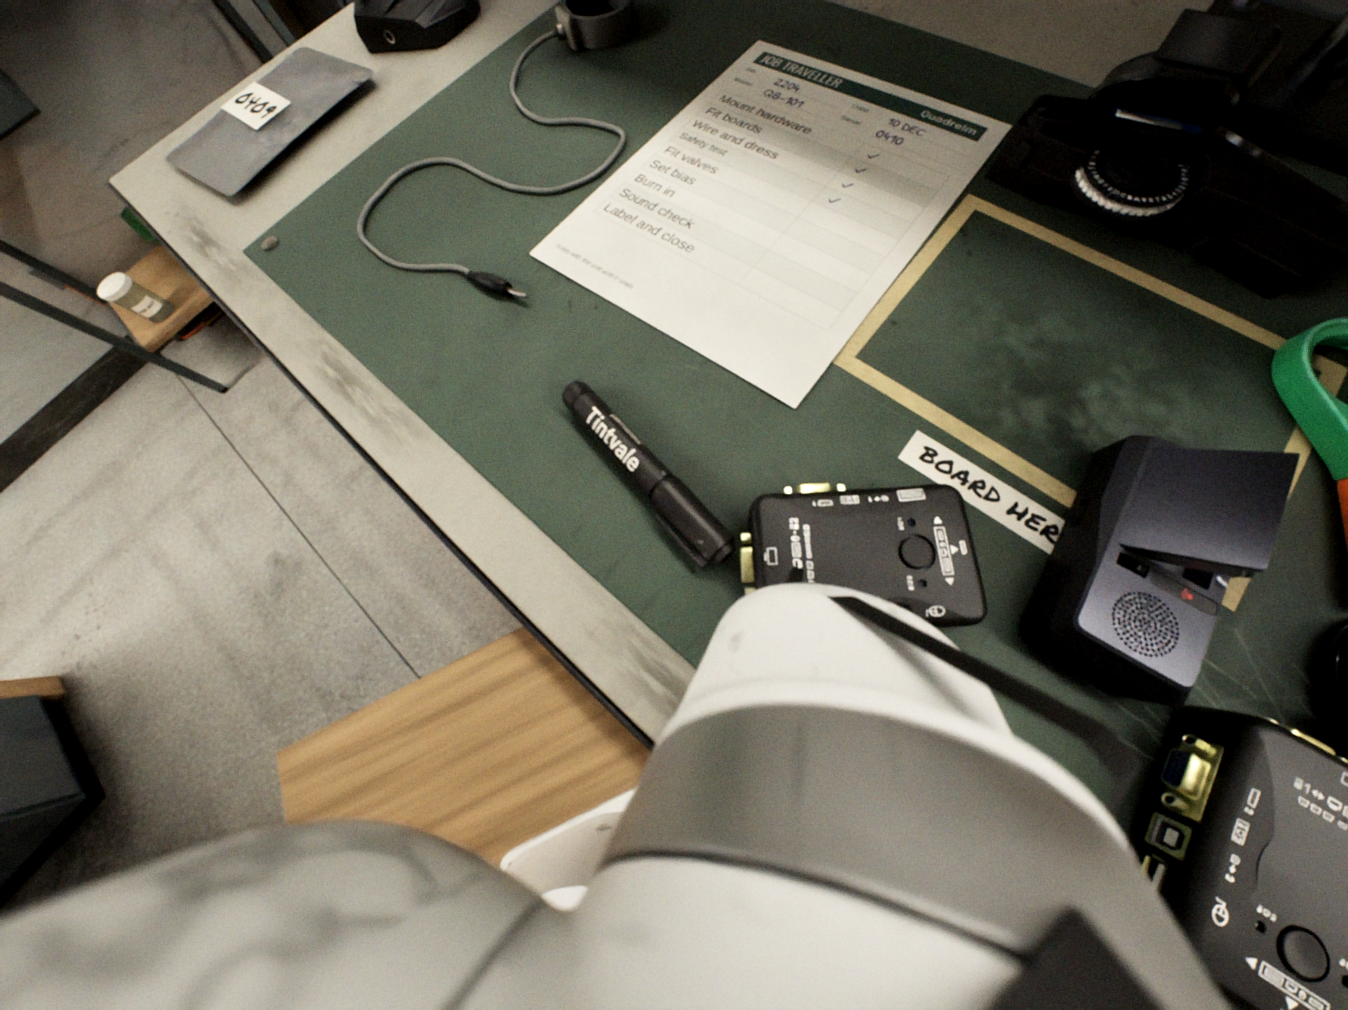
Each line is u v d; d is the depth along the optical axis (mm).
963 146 233
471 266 244
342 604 1149
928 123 241
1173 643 131
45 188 1126
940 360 196
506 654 276
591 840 209
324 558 1196
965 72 253
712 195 240
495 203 258
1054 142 195
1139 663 131
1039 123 193
